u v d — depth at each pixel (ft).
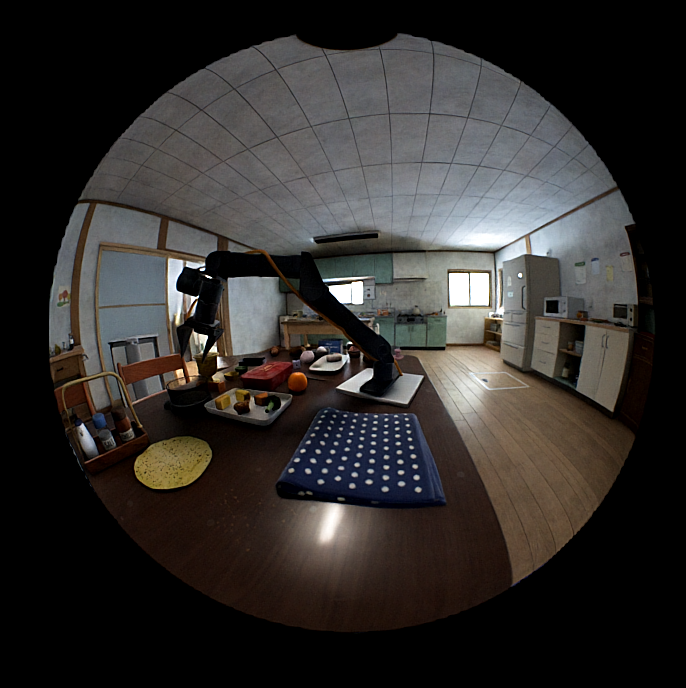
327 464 0.867
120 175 1.978
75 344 2.261
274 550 0.398
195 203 5.821
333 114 3.049
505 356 9.260
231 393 1.645
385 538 0.474
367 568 0.351
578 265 5.179
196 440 0.950
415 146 4.140
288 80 1.781
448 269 14.536
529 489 2.021
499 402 5.471
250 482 0.722
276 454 0.950
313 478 0.759
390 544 0.445
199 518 0.438
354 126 3.500
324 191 6.725
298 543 0.447
